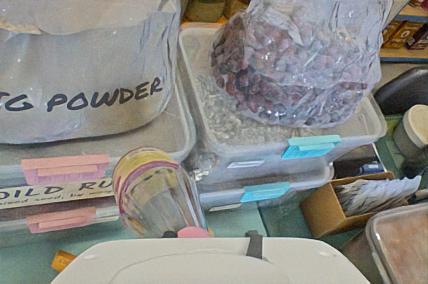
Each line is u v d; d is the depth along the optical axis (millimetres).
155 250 148
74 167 444
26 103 380
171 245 154
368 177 867
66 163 441
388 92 1128
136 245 156
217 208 766
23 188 488
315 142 579
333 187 856
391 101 1157
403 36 2748
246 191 681
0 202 513
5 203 520
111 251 150
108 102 416
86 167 448
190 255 52
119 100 422
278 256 139
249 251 130
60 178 461
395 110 1203
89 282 118
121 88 412
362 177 853
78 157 449
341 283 117
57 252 661
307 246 154
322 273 124
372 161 994
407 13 2448
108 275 123
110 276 122
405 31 2703
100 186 544
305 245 156
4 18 340
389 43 2778
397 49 2870
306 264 132
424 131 1050
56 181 464
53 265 654
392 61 2964
